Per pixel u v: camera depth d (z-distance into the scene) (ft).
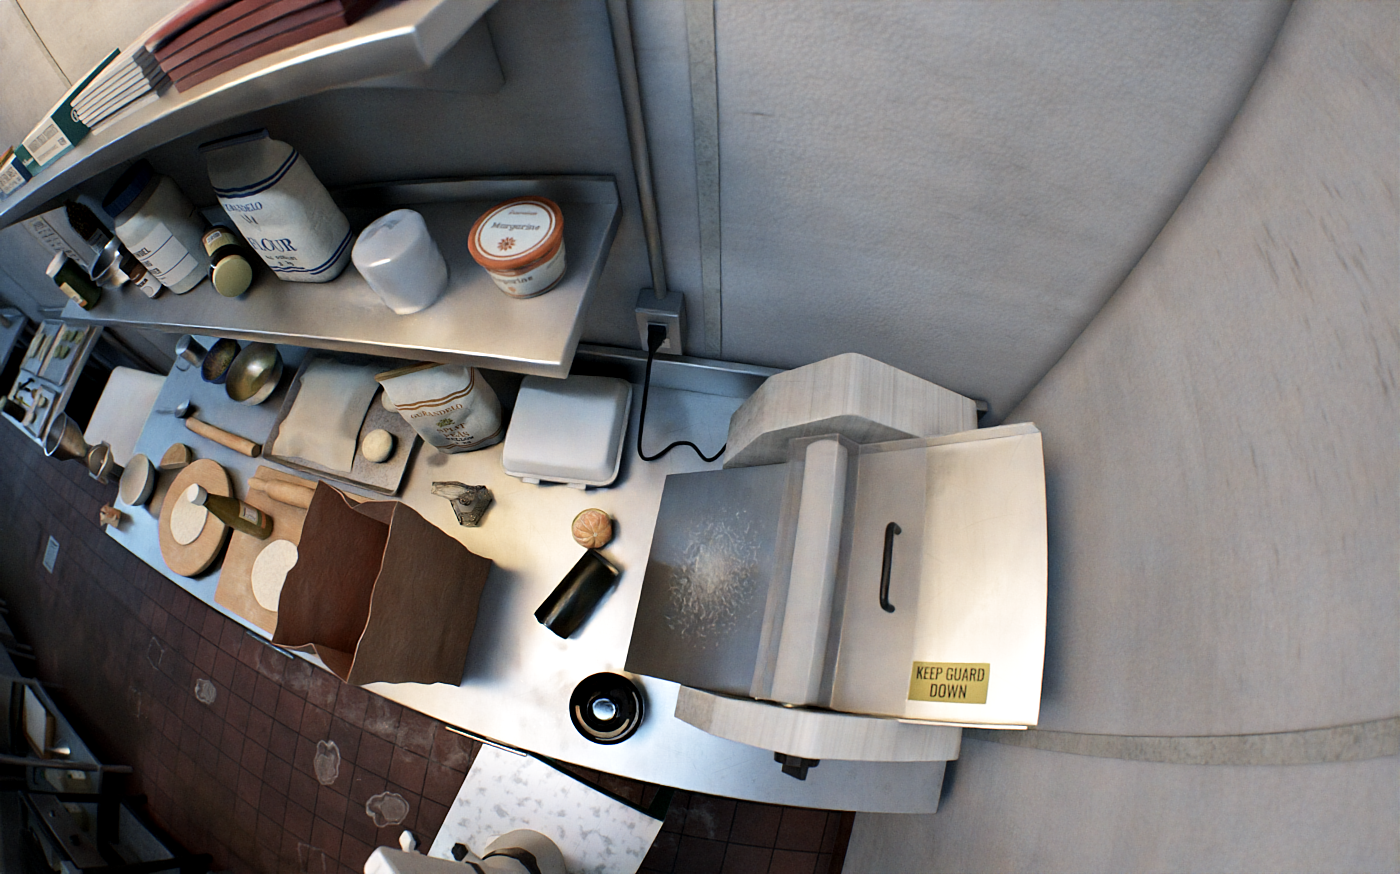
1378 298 0.503
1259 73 0.795
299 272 2.252
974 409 2.455
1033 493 1.917
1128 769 1.267
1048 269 2.031
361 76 0.911
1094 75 1.188
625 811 2.865
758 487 2.885
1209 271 1.291
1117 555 1.771
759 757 2.637
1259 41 0.705
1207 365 1.321
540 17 1.543
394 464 3.611
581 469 3.213
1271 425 0.973
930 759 1.761
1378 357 0.521
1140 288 1.770
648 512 3.319
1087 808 1.399
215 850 4.478
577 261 2.162
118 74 0.953
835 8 1.334
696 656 2.641
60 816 2.700
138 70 0.962
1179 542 1.380
